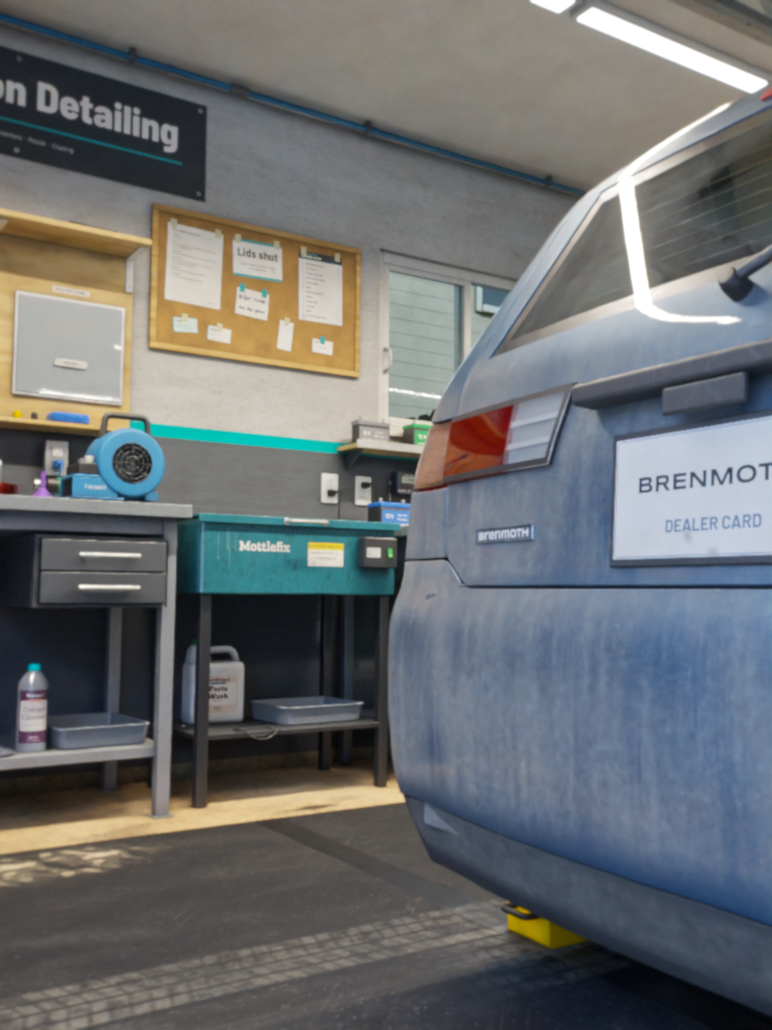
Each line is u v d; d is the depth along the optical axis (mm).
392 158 4218
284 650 3803
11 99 3391
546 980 1717
